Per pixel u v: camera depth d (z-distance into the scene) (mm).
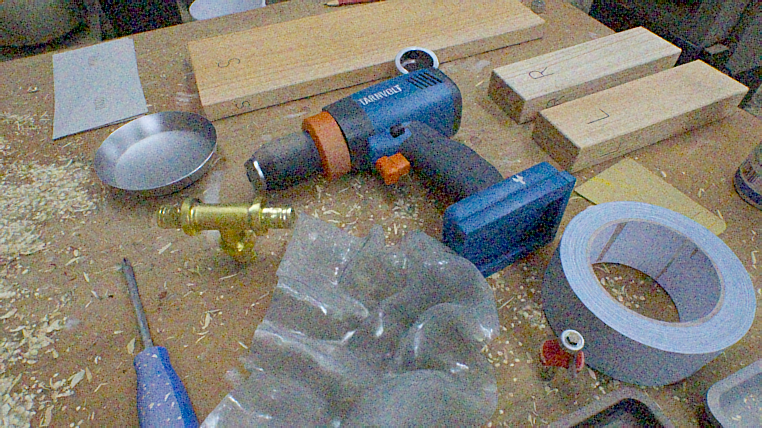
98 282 352
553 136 413
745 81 1629
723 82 439
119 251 371
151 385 271
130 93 511
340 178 417
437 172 358
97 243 377
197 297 340
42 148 460
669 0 1480
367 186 410
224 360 307
